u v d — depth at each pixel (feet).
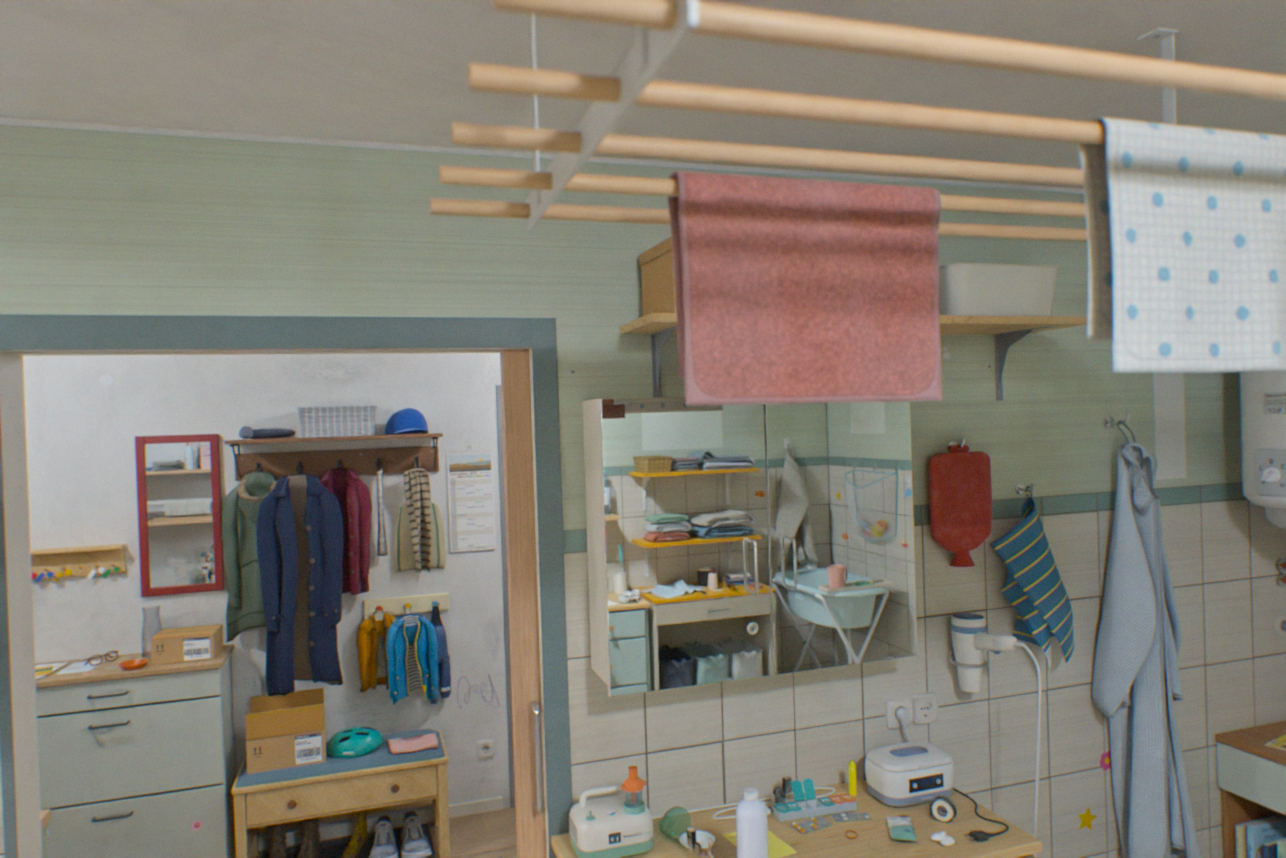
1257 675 8.921
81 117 5.575
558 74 2.507
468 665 13.299
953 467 7.552
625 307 6.821
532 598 6.719
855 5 4.406
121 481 11.853
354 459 12.728
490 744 13.358
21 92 5.148
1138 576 7.864
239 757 12.302
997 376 7.904
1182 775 7.834
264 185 6.012
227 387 12.264
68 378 11.661
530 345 6.575
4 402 5.596
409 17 4.376
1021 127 3.016
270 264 6.022
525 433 6.705
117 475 11.838
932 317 4.019
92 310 5.688
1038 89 5.641
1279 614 9.019
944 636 7.739
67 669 11.157
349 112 5.643
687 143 3.157
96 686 10.851
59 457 11.627
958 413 7.789
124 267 5.746
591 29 4.575
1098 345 8.285
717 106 2.675
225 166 5.936
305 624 12.201
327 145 6.140
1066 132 3.078
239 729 12.303
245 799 11.236
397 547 12.895
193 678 11.190
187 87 5.155
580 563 6.704
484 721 13.372
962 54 2.361
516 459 6.682
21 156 5.566
